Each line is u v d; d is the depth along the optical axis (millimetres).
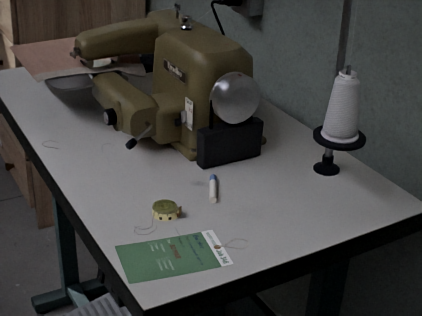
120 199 1091
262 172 1197
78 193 1102
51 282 2032
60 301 1903
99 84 1308
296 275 979
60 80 1291
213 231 1019
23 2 1909
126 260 938
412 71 1181
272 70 1591
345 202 1113
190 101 1184
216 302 910
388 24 1209
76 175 1157
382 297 1391
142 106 1194
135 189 1123
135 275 908
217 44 1217
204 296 891
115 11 2083
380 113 1283
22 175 2245
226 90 1125
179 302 871
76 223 1054
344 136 1058
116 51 1347
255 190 1138
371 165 1340
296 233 1023
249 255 966
